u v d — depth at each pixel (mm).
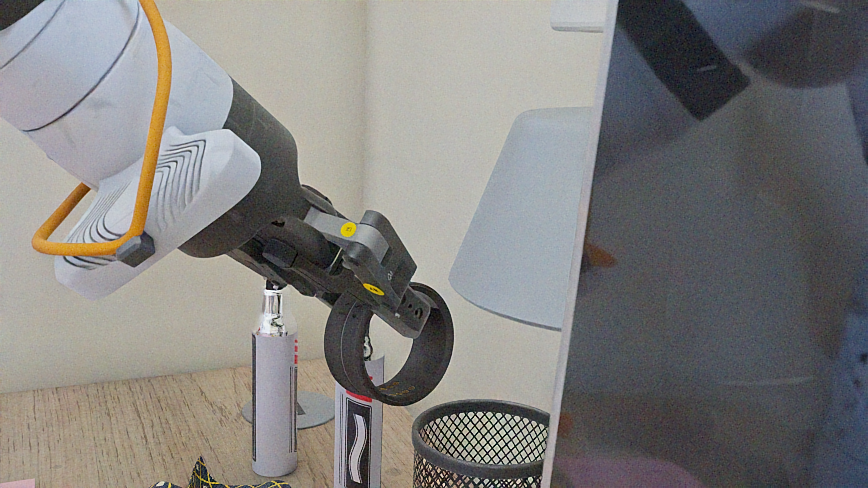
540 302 278
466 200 618
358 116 804
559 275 277
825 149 143
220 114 367
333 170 806
